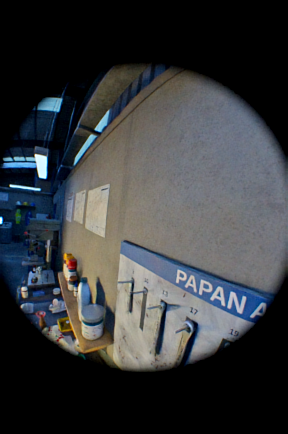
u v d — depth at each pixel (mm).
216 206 276
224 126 266
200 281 270
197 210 310
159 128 438
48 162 11635
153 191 439
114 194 676
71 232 1553
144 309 401
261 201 210
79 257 1164
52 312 1016
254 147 220
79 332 585
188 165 338
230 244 247
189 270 293
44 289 1383
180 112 368
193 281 283
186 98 351
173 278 326
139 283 432
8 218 5485
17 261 3705
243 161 236
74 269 1034
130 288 453
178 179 361
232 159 253
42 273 1622
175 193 366
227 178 260
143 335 394
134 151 555
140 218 485
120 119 693
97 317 566
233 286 222
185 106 354
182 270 308
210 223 283
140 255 438
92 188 991
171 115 397
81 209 1207
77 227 1302
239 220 238
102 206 788
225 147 265
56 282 1583
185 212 336
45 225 1968
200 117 314
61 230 2429
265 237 202
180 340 288
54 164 11662
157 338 331
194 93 329
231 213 251
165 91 425
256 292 197
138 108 562
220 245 263
